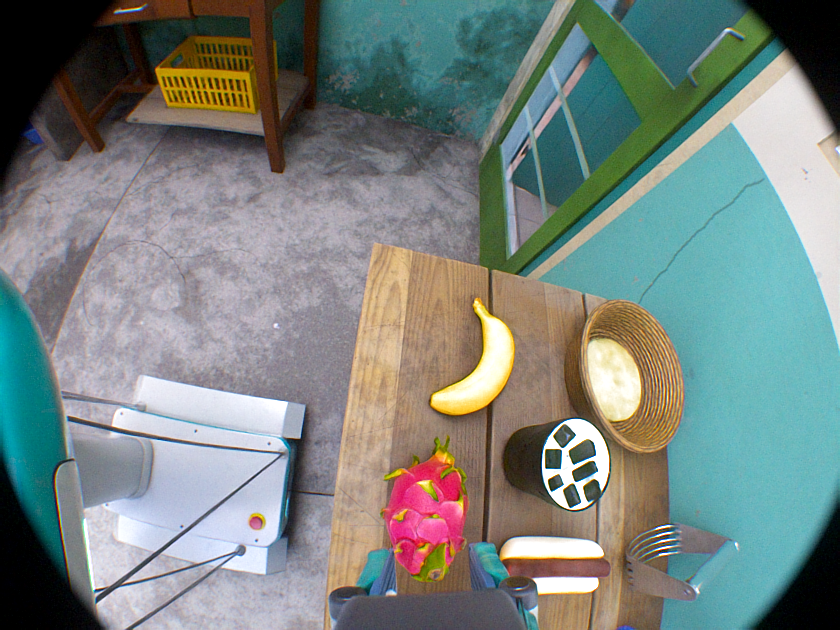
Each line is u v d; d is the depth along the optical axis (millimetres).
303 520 857
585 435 274
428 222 1400
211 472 658
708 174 397
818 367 222
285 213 1207
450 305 378
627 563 323
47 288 787
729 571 252
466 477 295
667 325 461
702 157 406
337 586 239
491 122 1543
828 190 209
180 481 624
